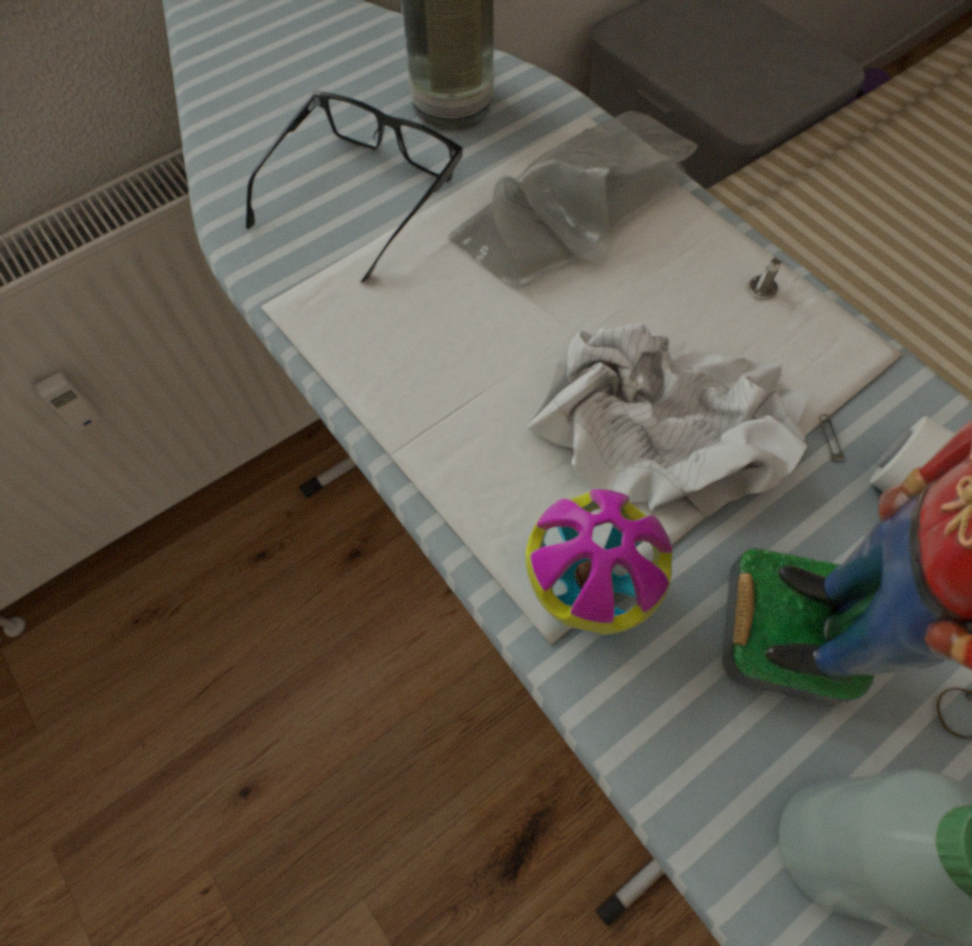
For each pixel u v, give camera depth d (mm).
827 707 401
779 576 410
